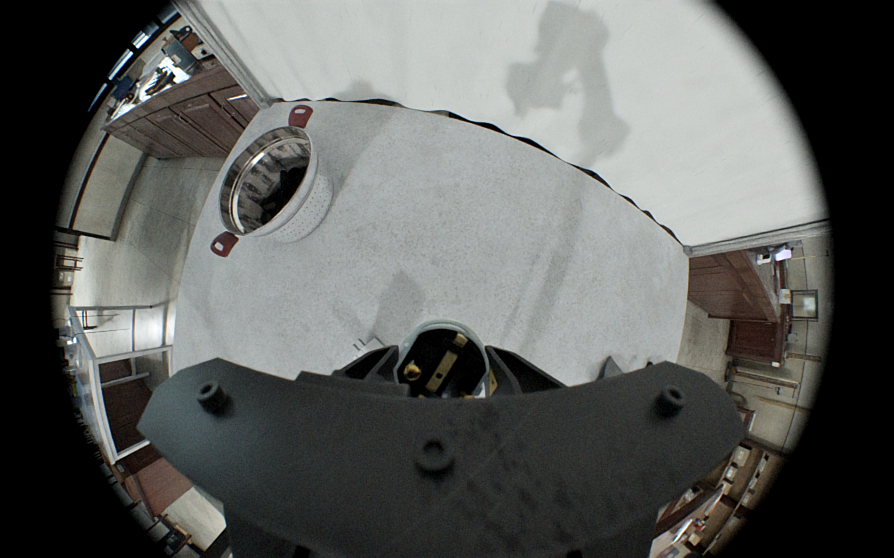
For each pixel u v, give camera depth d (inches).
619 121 10.07
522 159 16.91
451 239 15.75
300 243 14.89
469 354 2.88
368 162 15.86
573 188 17.09
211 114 20.43
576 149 15.11
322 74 12.87
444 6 6.33
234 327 13.70
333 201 15.37
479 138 16.79
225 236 9.27
